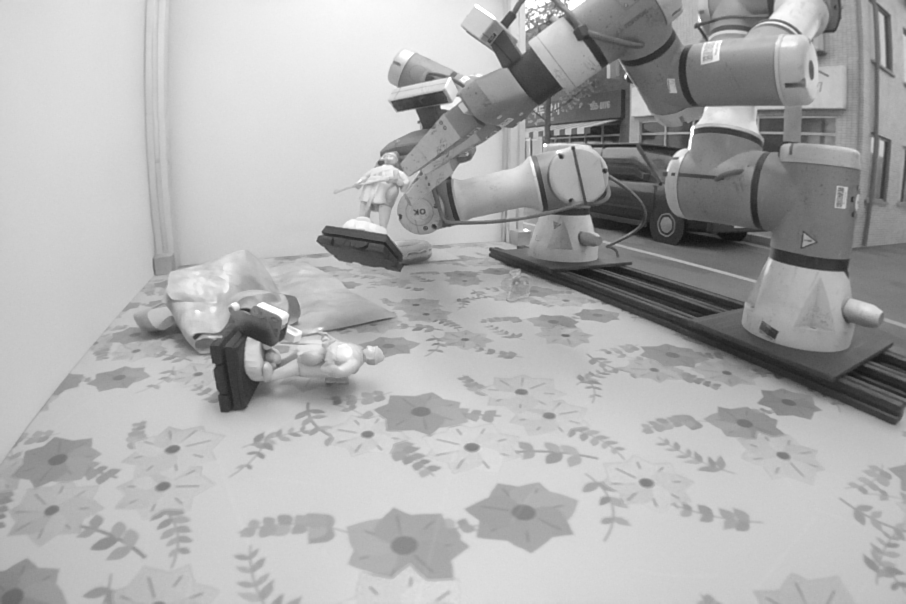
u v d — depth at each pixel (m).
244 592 0.187
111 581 0.177
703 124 0.484
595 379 0.417
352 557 0.215
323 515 0.245
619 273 0.805
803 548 0.194
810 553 0.190
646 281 0.746
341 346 0.388
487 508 0.254
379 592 0.194
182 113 0.841
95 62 0.493
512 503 0.258
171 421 0.332
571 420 0.348
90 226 0.497
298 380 0.415
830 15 0.370
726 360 0.446
